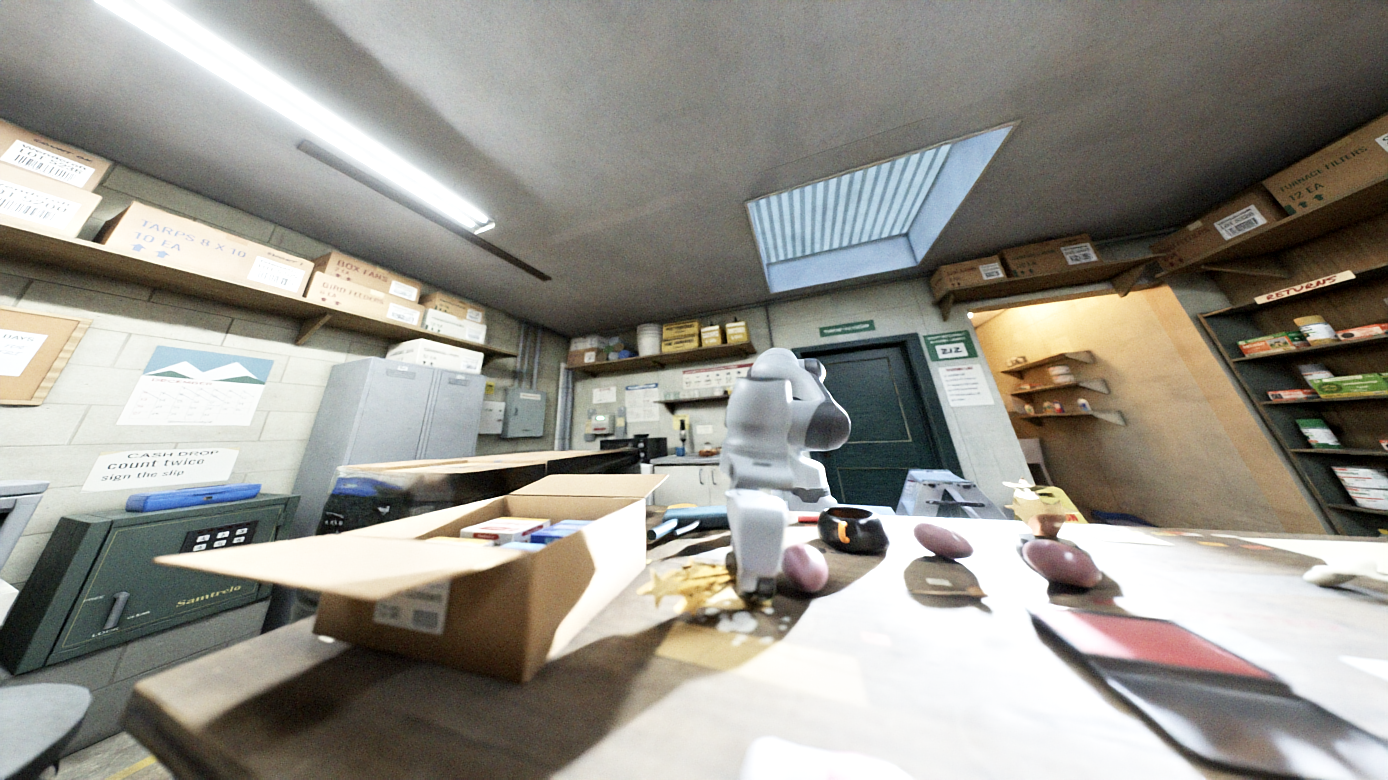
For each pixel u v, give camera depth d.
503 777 0.174
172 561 0.238
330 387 1.660
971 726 0.191
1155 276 1.831
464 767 0.180
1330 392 1.414
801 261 2.632
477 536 0.434
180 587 1.033
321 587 0.183
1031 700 0.207
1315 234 1.441
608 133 1.207
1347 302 1.417
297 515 1.438
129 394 1.187
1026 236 2.004
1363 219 1.340
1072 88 1.114
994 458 1.972
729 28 0.908
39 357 1.051
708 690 0.226
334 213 1.557
